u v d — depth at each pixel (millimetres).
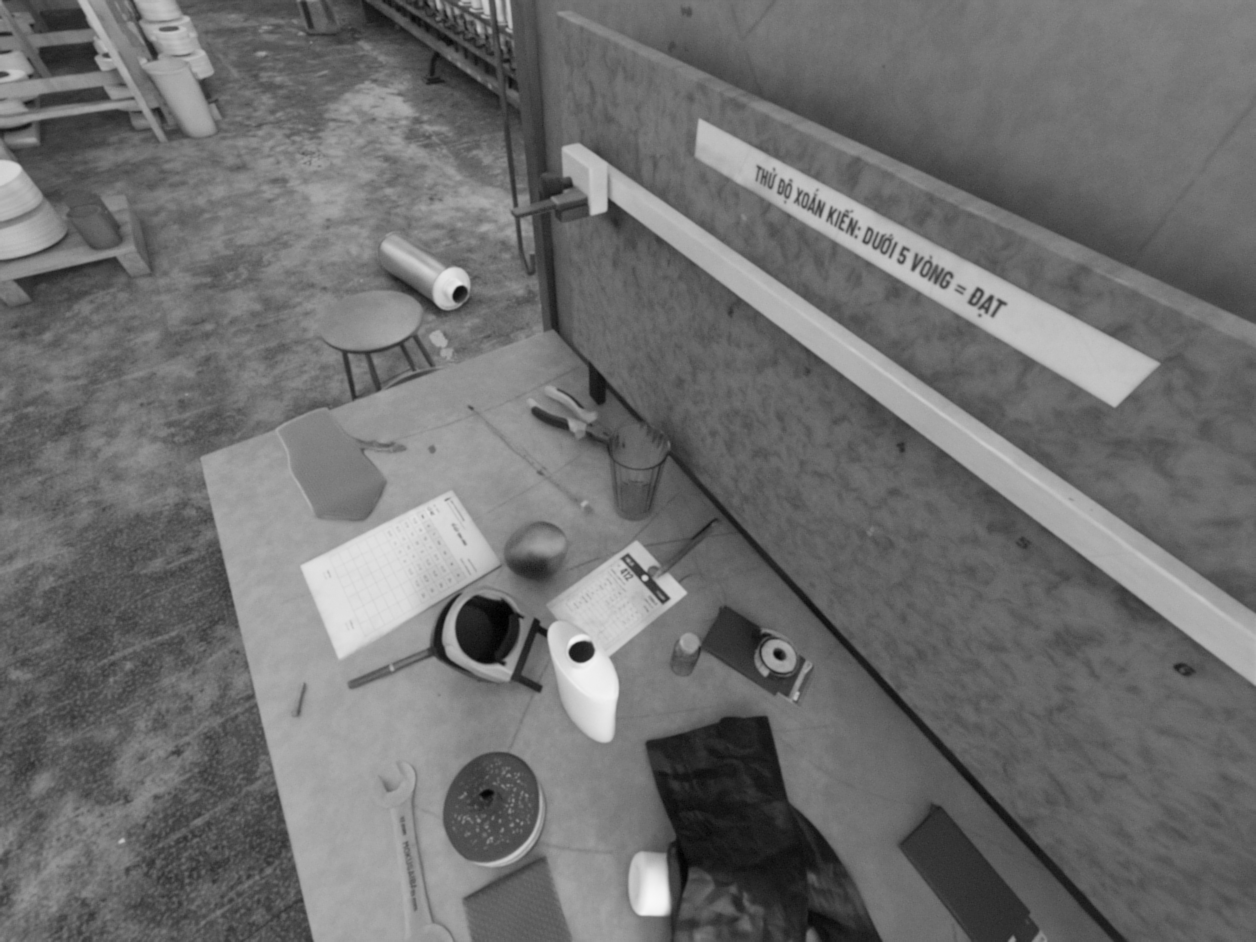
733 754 557
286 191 3040
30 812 1193
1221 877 343
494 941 469
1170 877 373
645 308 639
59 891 1111
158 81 3201
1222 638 274
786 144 385
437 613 662
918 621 475
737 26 454
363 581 681
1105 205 305
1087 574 334
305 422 840
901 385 371
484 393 908
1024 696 412
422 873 500
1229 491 260
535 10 688
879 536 471
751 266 458
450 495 769
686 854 458
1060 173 315
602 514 763
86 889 1114
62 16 5028
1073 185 313
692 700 609
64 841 1163
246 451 811
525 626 607
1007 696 426
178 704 1342
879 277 368
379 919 482
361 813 531
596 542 734
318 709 589
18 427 1886
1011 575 378
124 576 1551
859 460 454
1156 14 260
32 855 1146
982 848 531
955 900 498
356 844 515
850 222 368
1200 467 265
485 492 780
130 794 1221
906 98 368
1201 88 258
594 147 588
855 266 380
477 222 2898
